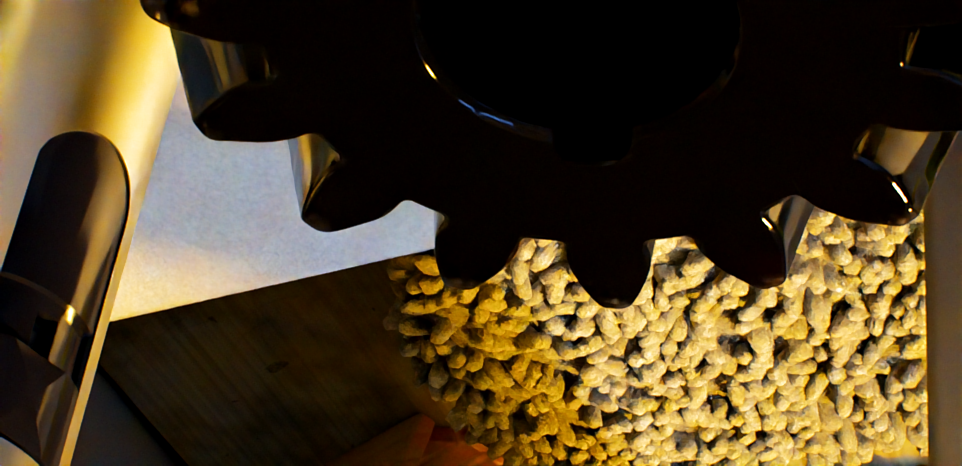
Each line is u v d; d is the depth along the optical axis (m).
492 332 0.844
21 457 0.255
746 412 0.865
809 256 0.797
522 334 0.851
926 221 0.404
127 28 0.293
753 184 0.246
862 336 0.836
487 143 0.246
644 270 0.258
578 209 0.252
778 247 0.253
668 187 0.248
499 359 0.869
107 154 0.283
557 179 0.249
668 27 0.250
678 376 0.855
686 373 0.852
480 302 0.833
